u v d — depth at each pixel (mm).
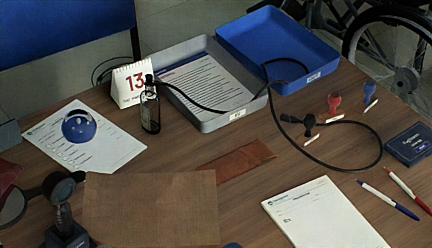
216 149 1627
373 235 1475
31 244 1442
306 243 1456
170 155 1610
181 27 3158
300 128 1680
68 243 1377
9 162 1578
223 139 1648
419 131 1663
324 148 1640
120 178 1559
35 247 1437
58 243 1376
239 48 1857
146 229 1474
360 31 2607
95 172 1559
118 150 1613
